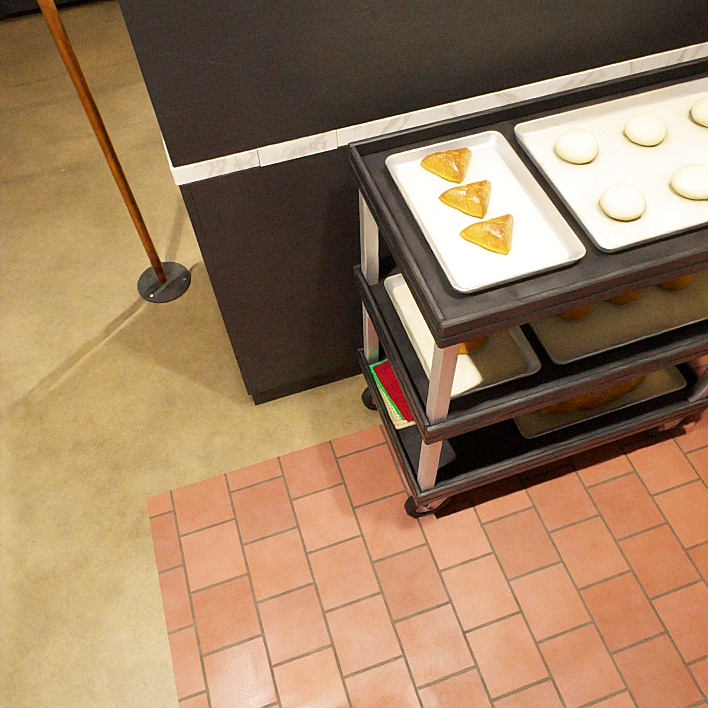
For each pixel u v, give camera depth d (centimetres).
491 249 103.7
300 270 147.4
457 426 122.5
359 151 117.7
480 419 123.4
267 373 176.1
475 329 96.6
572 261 100.7
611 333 134.7
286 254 141.8
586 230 104.6
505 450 156.9
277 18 99.9
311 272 149.1
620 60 128.6
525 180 112.2
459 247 105.0
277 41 102.8
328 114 116.7
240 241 134.4
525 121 123.0
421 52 112.7
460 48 114.6
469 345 130.4
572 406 157.1
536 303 96.1
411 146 120.0
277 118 114.0
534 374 130.2
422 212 109.7
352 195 134.2
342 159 125.9
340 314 165.5
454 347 101.4
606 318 136.8
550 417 161.1
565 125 121.2
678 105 123.7
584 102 125.7
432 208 110.1
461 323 93.7
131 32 94.6
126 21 93.2
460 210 109.2
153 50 97.7
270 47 103.2
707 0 123.8
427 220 108.6
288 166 123.0
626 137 118.9
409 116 122.9
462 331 95.6
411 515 166.8
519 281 101.2
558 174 113.9
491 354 132.6
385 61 111.9
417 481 150.4
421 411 122.8
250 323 156.7
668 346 133.0
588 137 113.4
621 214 105.2
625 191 105.4
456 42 113.4
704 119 118.3
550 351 132.6
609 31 122.1
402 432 160.5
